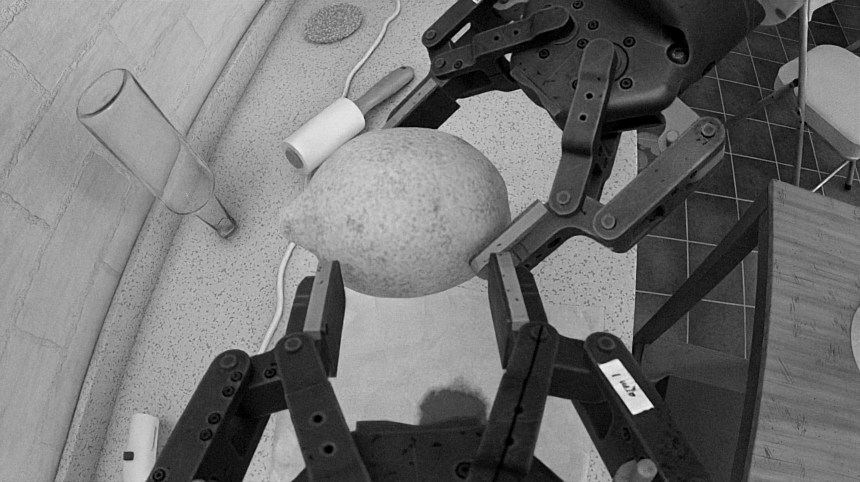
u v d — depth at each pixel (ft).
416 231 0.571
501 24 0.739
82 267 1.546
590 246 1.736
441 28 0.713
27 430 1.310
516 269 0.547
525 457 0.323
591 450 1.438
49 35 1.220
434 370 1.615
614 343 0.421
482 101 2.090
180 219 2.015
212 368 0.415
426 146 0.605
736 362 3.757
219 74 2.186
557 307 1.653
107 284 1.685
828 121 3.500
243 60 2.267
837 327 1.556
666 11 0.483
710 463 3.163
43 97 1.255
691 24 0.484
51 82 1.273
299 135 1.857
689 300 2.969
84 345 1.581
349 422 1.571
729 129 5.351
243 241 1.933
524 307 0.477
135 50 1.618
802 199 1.810
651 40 0.537
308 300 0.514
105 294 1.679
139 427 1.459
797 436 1.419
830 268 1.660
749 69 5.744
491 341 1.633
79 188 1.485
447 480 0.331
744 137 5.278
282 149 1.932
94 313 1.626
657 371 3.841
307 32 2.436
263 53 2.428
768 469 1.393
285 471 1.519
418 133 0.631
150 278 1.865
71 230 1.474
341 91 2.226
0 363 1.208
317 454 0.329
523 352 0.425
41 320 1.369
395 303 1.734
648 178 0.511
